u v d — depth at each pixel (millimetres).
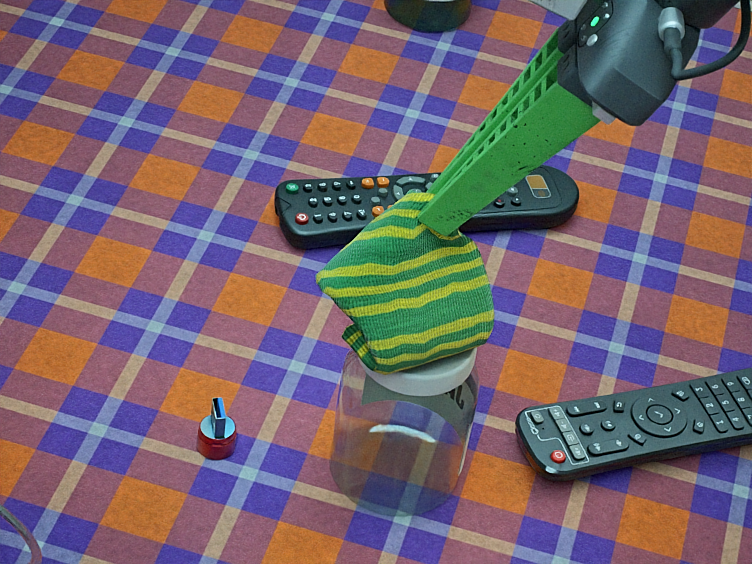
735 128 1277
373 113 1241
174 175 1167
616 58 747
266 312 1081
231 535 951
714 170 1237
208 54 1270
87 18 1286
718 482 1020
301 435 1010
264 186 1169
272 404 1026
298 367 1050
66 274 1086
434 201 857
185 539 946
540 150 821
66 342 1043
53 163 1162
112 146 1182
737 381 1055
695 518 998
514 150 823
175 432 1001
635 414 1022
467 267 896
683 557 976
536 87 812
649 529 988
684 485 1015
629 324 1110
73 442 987
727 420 1030
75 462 976
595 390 1064
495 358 1074
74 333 1050
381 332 877
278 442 1004
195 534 949
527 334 1093
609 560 968
